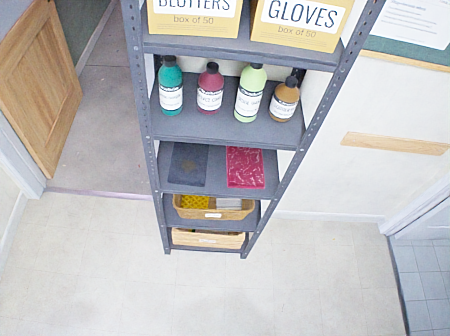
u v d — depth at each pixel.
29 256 1.778
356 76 1.079
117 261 1.838
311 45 0.675
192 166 1.225
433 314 1.817
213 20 0.635
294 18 0.621
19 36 1.507
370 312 1.803
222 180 1.238
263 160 1.313
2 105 1.451
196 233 1.645
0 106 1.457
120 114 2.492
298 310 1.782
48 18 1.816
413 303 1.852
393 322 1.775
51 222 1.921
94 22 2.926
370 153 1.478
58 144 2.155
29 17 1.576
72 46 2.503
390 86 1.107
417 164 1.546
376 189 1.783
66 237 1.880
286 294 1.832
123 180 2.158
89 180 2.127
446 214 1.732
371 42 0.942
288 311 1.774
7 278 1.684
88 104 2.522
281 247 2.003
